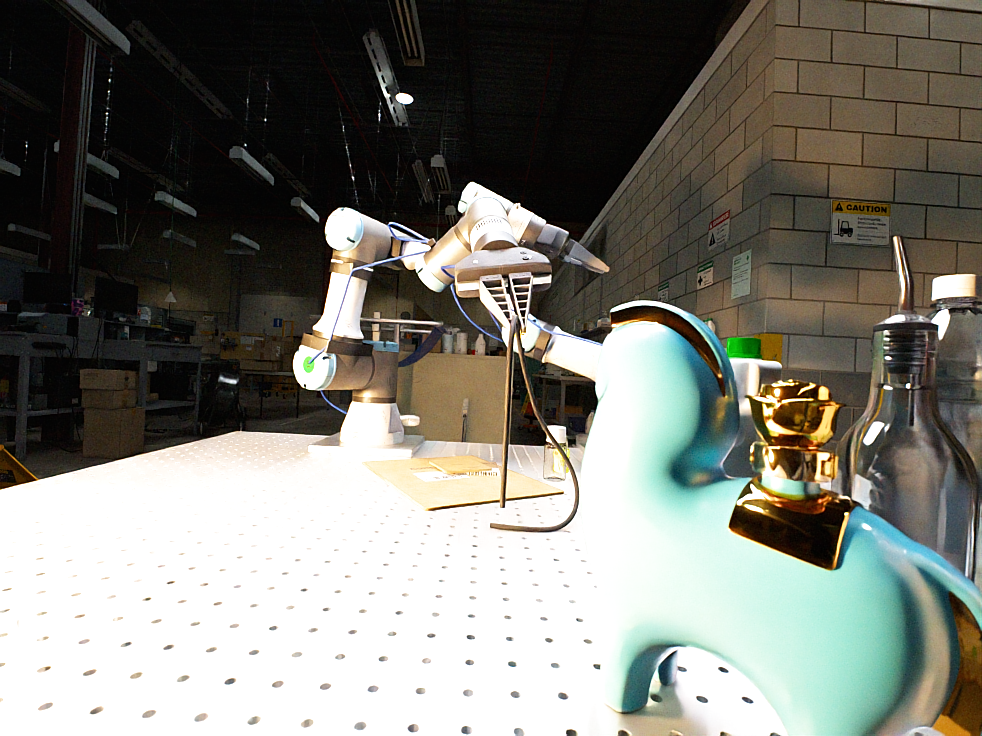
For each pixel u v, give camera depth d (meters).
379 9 6.729
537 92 8.670
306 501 0.552
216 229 15.386
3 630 0.262
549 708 0.229
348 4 6.754
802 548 0.170
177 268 15.371
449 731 0.211
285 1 6.688
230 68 8.325
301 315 15.369
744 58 2.956
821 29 2.628
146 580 0.335
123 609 0.295
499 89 8.660
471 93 8.798
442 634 0.290
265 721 0.210
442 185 5.924
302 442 0.952
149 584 0.330
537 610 0.325
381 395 0.911
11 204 15.321
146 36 6.712
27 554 0.363
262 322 15.355
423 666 0.257
